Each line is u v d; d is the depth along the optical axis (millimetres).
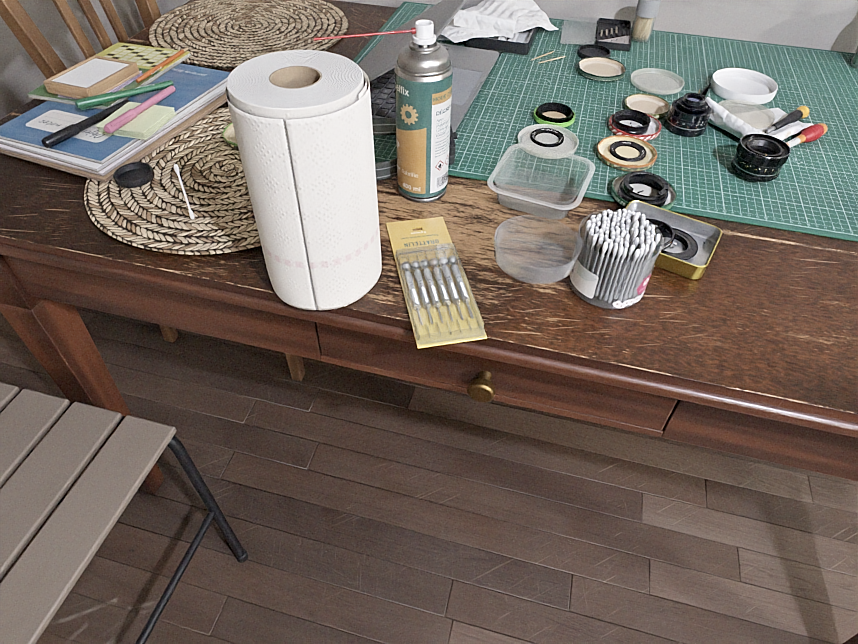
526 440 1400
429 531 1242
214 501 1035
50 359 953
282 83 530
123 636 1093
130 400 1458
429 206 766
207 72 965
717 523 1266
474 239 721
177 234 704
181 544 1214
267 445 1377
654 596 1160
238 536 1227
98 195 759
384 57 910
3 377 1500
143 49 1020
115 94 874
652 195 784
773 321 633
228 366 1537
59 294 823
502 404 1470
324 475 1327
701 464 1364
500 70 1045
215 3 1241
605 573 1189
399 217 748
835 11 1106
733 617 1136
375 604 1140
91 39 1569
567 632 1112
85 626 1104
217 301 740
